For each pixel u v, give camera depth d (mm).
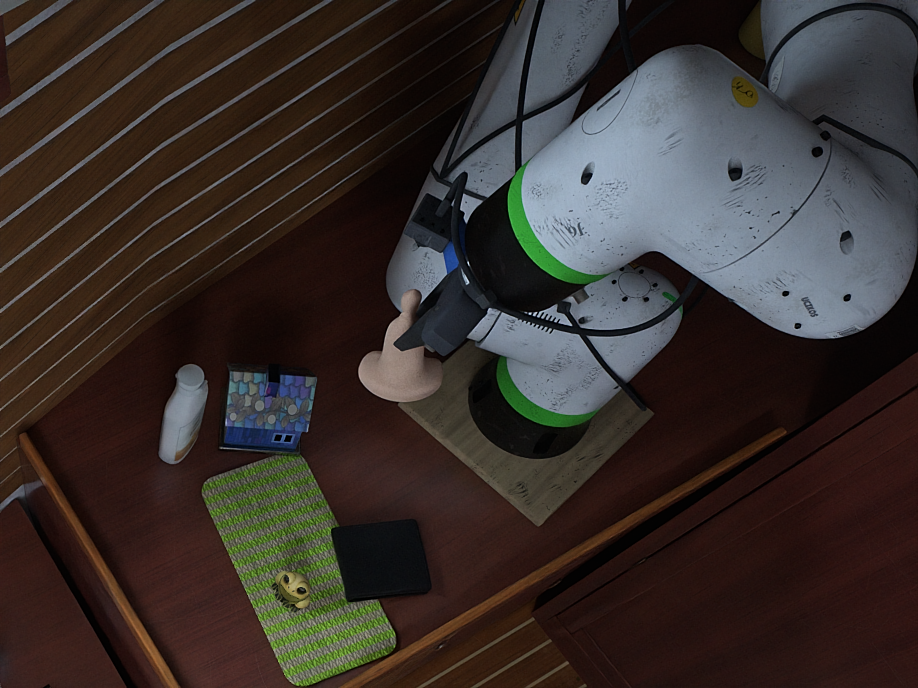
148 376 1240
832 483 1234
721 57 562
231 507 1165
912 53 662
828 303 601
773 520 1344
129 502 1168
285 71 1024
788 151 562
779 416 1245
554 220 640
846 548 1263
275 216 1272
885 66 638
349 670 1093
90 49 782
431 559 1151
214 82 945
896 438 1130
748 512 1369
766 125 559
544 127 927
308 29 987
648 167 575
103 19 762
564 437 1162
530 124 925
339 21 1015
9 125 764
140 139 928
